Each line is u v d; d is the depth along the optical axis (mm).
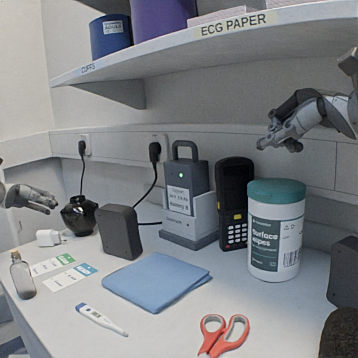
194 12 546
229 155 703
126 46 708
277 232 515
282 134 395
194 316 498
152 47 450
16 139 1377
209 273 616
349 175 500
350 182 502
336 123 332
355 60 225
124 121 1073
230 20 333
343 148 492
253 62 630
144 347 442
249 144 651
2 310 1553
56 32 1251
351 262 412
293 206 497
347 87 493
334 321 336
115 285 581
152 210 999
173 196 735
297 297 505
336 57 486
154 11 527
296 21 273
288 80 584
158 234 819
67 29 1171
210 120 787
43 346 472
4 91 1327
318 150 533
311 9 254
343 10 229
